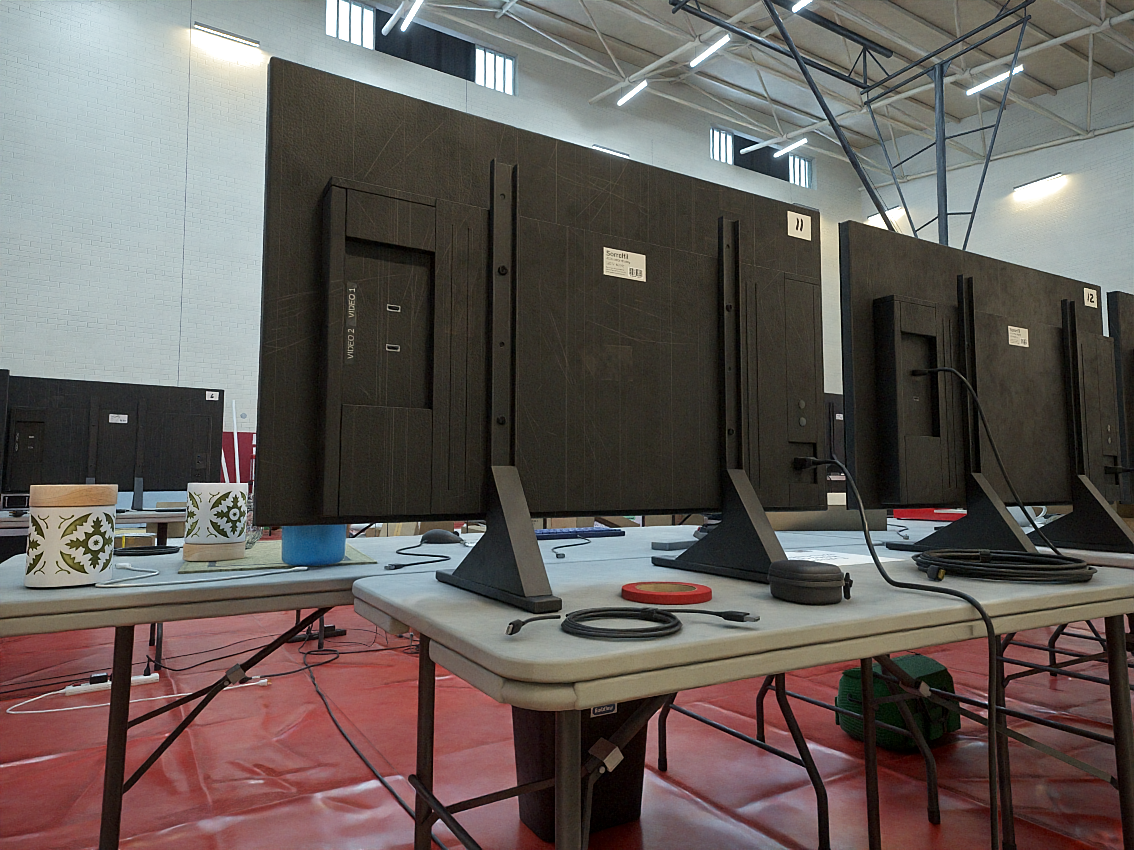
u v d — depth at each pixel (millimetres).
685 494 1083
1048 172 21622
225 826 1875
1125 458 1895
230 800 2024
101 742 2487
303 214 872
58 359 13794
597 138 20816
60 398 3605
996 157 22735
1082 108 20974
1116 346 1924
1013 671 3428
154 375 14580
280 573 1155
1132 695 3081
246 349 15498
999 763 1758
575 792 692
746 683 3164
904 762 2302
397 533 5901
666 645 654
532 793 1823
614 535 1915
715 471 1117
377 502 846
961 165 23661
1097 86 20695
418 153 953
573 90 20488
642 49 20716
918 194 25096
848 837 1818
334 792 2065
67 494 1013
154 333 14634
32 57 13962
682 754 2343
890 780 2163
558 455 975
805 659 742
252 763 2282
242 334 15478
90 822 1914
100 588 1007
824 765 2267
